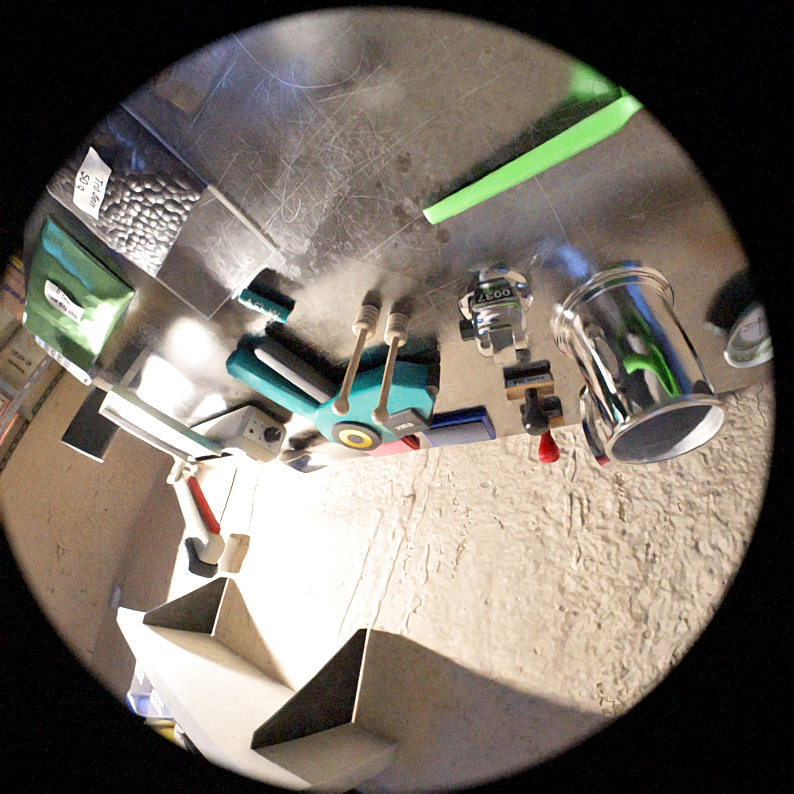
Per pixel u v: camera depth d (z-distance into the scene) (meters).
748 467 0.194
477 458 0.425
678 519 0.227
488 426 0.361
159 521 1.004
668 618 0.182
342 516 0.508
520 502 0.352
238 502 0.731
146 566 0.869
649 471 0.273
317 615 0.414
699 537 0.202
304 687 0.250
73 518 0.941
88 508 1.012
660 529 0.234
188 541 0.353
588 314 0.186
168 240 0.203
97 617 0.879
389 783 0.206
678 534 0.219
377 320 0.245
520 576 0.300
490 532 0.352
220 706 0.238
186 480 0.497
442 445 0.418
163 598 0.689
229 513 0.727
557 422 0.319
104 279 0.237
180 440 0.425
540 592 0.277
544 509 0.329
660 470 0.265
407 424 0.318
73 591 0.835
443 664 0.283
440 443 0.414
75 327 0.270
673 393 0.121
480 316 0.188
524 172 0.122
